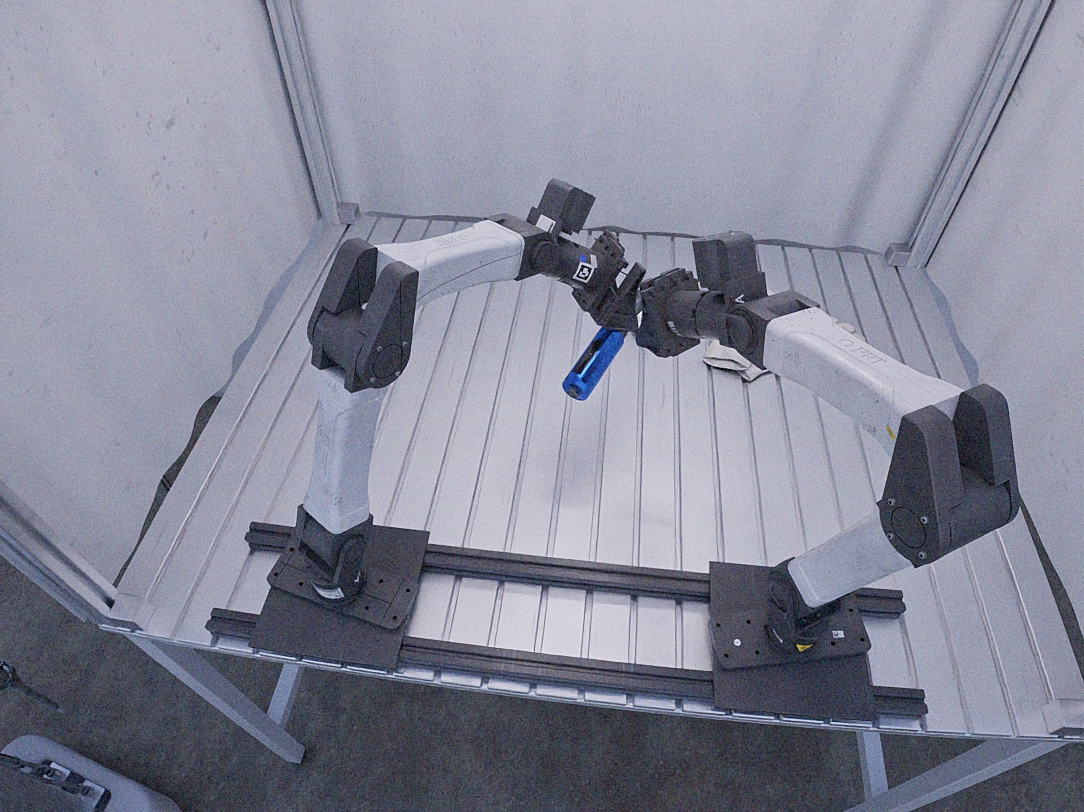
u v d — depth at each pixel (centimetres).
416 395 114.0
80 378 82.7
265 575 91.0
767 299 66.2
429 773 149.9
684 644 85.0
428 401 113.1
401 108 131.7
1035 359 100.9
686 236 164.8
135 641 91.9
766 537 95.6
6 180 67.3
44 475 75.8
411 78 127.2
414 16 118.4
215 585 89.8
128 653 167.0
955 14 106.7
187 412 107.3
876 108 119.9
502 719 158.4
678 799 146.3
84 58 75.3
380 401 69.4
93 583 80.2
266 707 159.1
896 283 135.8
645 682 78.8
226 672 164.7
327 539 74.2
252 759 150.8
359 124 136.2
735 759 152.0
